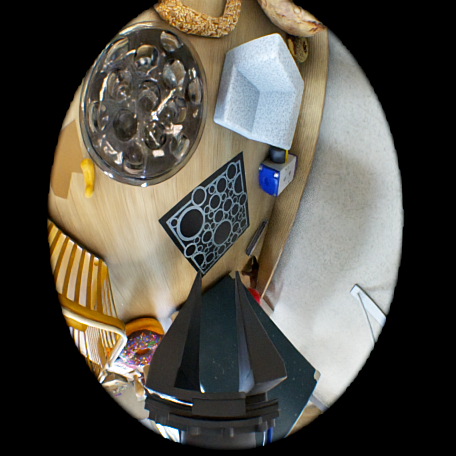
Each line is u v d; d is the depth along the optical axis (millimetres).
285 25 77
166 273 176
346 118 161
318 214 271
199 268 226
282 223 329
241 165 193
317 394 284
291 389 122
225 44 95
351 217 201
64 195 52
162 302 194
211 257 238
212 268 258
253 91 121
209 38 83
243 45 81
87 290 54
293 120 112
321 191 254
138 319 159
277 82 95
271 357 55
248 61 82
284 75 80
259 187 250
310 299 323
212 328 203
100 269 82
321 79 156
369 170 147
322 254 277
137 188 107
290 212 302
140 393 164
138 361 142
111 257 108
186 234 174
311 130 212
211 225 202
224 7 67
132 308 152
